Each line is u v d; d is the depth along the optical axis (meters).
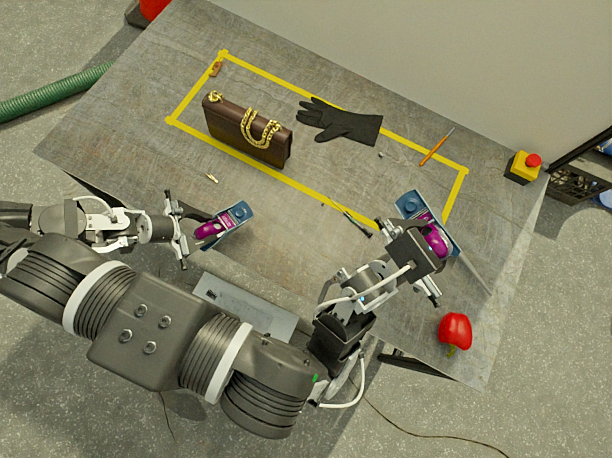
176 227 0.675
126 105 0.951
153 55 1.009
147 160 0.908
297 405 0.400
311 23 0.981
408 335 0.839
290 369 0.384
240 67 1.027
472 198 0.972
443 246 0.585
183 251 0.676
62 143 0.898
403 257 0.472
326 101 1.021
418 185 0.967
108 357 0.359
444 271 0.571
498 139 1.025
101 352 0.360
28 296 0.379
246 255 0.858
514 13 0.720
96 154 0.899
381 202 0.939
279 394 0.383
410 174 0.975
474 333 0.856
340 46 1.003
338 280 0.508
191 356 0.385
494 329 0.864
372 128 0.995
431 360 0.826
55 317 0.395
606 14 0.650
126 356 0.361
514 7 0.711
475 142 1.031
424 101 1.032
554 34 0.719
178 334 0.372
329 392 0.584
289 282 0.848
